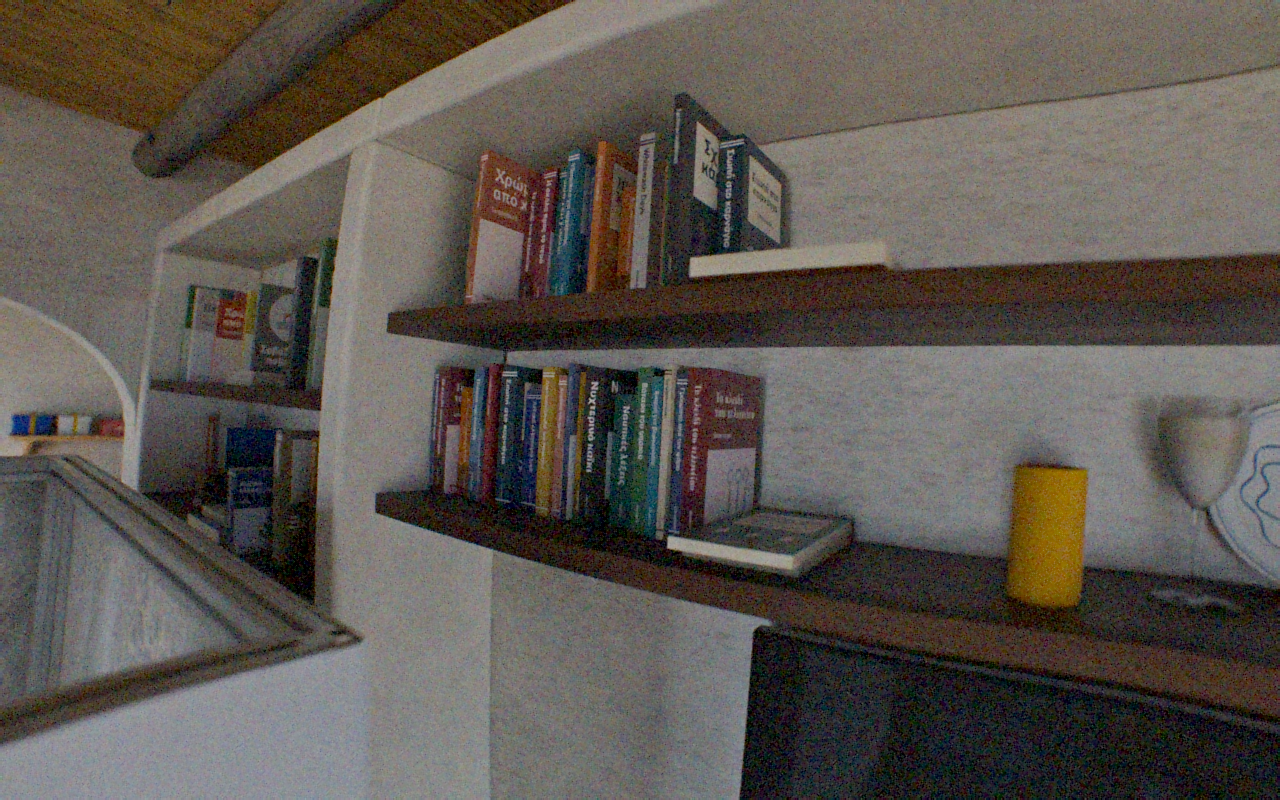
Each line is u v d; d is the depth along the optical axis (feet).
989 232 2.029
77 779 0.692
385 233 2.629
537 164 2.880
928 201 2.158
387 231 2.638
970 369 2.037
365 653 1.098
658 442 2.133
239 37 3.294
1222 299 1.060
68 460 2.918
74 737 0.690
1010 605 1.372
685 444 2.073
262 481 3.345
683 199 1.891
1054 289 1.241
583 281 2.408
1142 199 1.751
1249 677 0.978
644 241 2.192
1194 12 1.379
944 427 2.071
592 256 2.288
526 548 2.045
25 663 2.832
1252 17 1.377
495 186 2.446
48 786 0.670
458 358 3.022
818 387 2.344
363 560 2.540
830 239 2.364
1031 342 1.839
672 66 1.962
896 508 2.138
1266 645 1.062
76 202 4.257
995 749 1.642
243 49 3.082
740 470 2.246
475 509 2.427
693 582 1.681
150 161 4.420
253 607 1.169
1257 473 1.494
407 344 2.756
